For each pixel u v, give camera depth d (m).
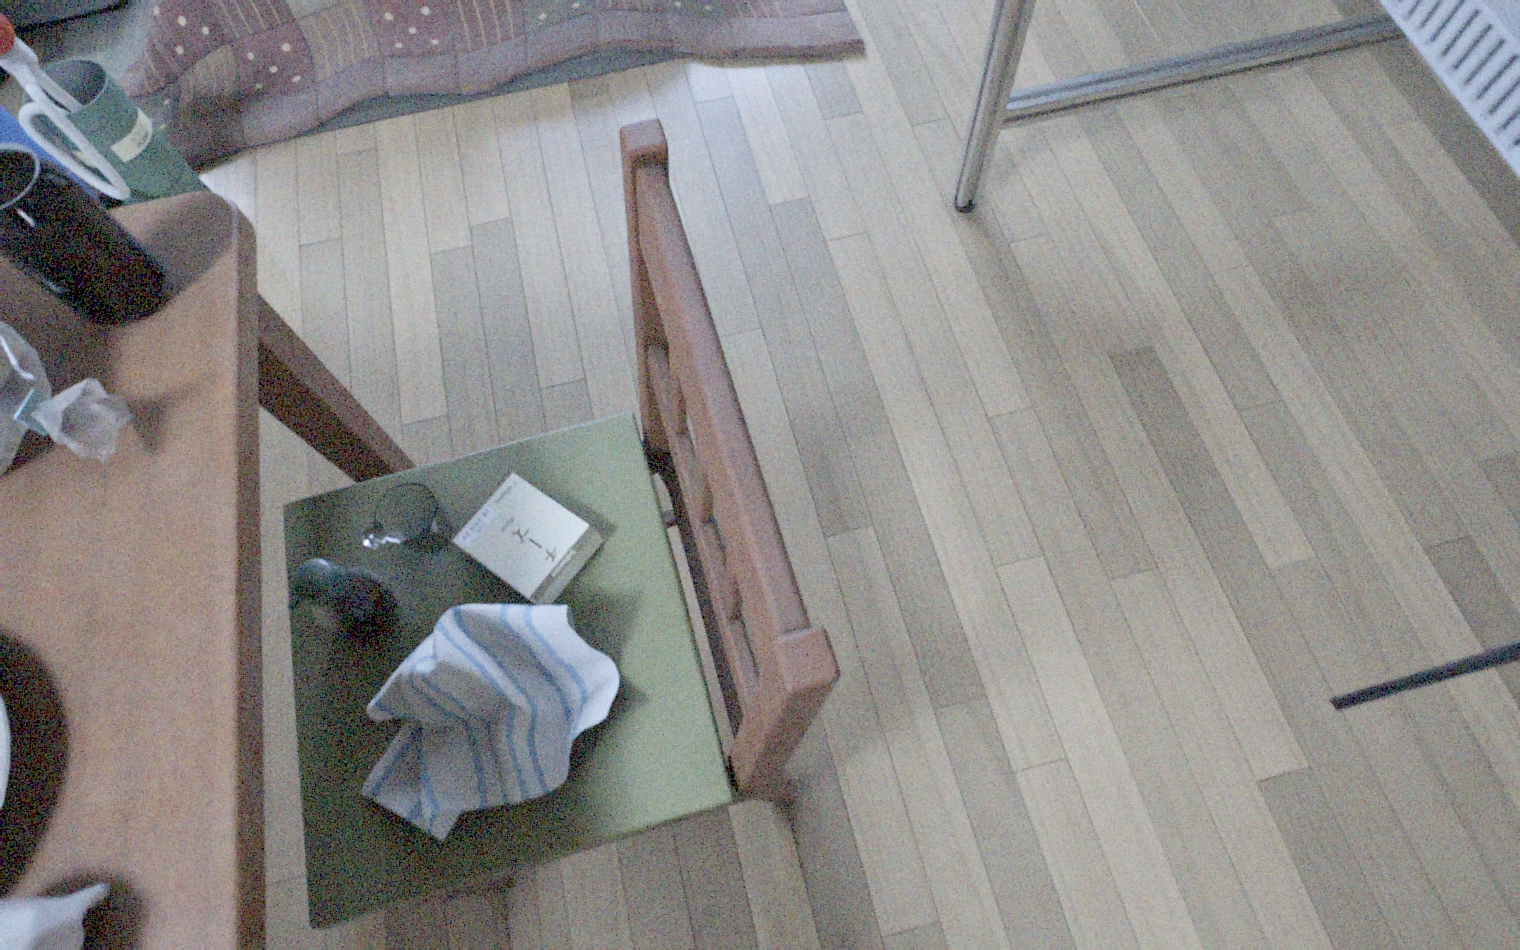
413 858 0.724
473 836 0.730
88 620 0.537
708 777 0.743
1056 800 1.125
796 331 1.432
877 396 1.378
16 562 0.554
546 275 1.496
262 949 0.479
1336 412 1.339
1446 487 1.283
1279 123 1.580
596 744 0.757
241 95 1.667
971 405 1.365
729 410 0.480
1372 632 1.200
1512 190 1.500
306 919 1.098
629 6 1.733
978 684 1.189
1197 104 1.605
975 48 1.683
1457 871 1.076
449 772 0.718
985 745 1.156
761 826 1.125
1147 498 1.292
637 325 0.718
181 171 1.498
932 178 1.555
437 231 1.544
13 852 0.483
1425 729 1.146
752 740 0.574
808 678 0.408
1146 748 1.148
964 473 1.318
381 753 0.760
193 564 0.550
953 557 1.264
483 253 1.520
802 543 1.281
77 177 1.594
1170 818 1.112
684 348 0.513
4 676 0.524
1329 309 1.415
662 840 1.122
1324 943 1.050
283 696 1.215
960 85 1.645
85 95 1.412
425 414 1.392
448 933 1.086
